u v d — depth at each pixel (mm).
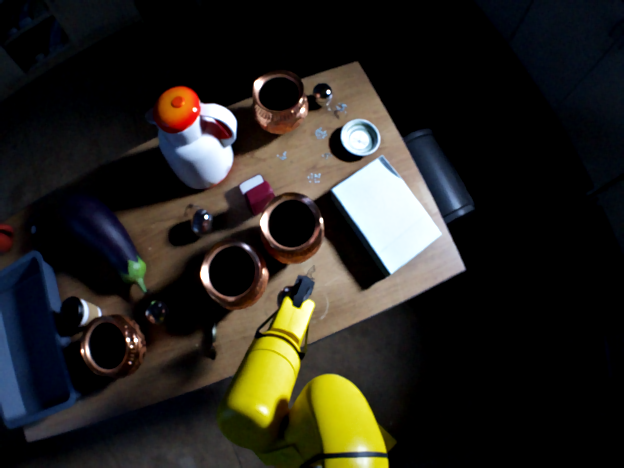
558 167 1680
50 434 714
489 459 1340
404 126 1732
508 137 1721
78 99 1821
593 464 1287
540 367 1434
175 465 1358
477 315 1504
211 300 801
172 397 748
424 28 1903
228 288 796
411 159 879
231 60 1846
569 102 1515
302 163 878
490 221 1609
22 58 1712
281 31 1894
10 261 826
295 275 813
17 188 1691
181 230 841
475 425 1384
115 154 1719
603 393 1379
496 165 1680
